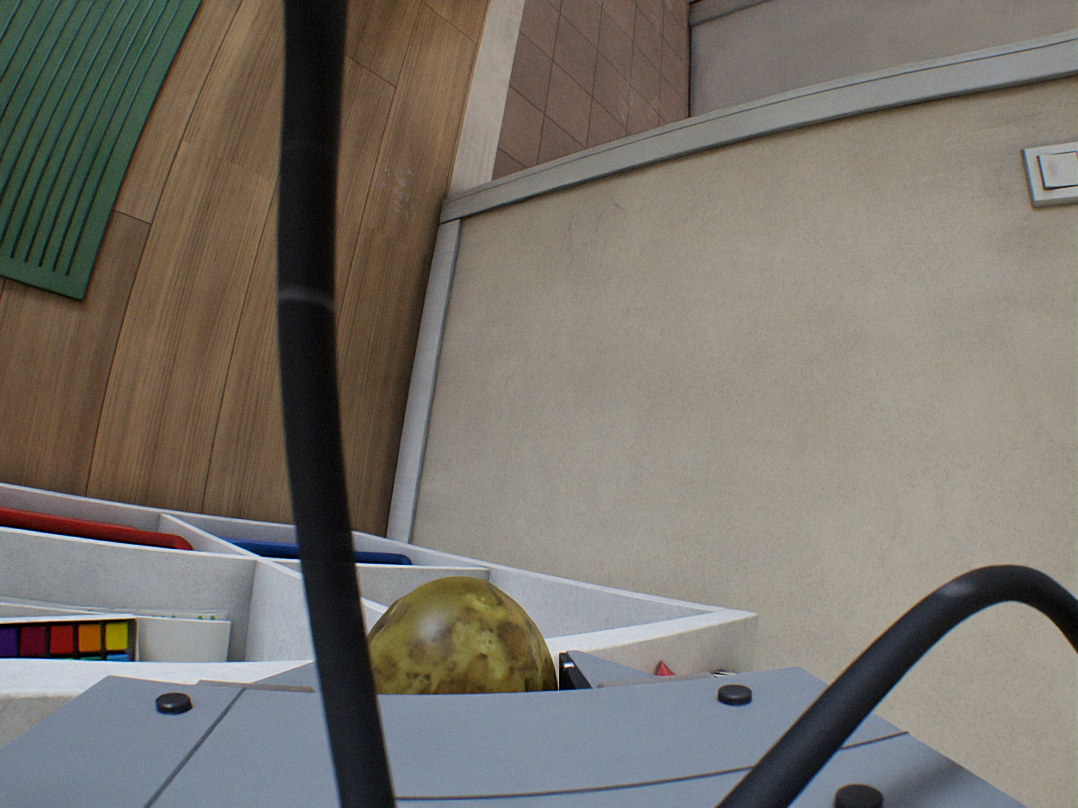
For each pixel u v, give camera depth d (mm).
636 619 692
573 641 411
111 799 58
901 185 716
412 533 1151
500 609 147
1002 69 635
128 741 72
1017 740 488
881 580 630
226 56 946
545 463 986
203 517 877
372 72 1195
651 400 889
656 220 962
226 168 957
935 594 54
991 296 618
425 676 128
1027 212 603
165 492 864
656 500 844
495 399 1095
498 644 138
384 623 151
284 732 83
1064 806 450
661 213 959
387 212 1222
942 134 689
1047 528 527
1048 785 461
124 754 68
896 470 650
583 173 1077
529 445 1017
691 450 829
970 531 580
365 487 1155
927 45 1752
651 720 91
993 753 498
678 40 2359
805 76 2049
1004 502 563
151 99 841
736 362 817
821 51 2024
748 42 2249
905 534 626
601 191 1054
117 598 480
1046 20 1493
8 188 679
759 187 855
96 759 66
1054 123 593
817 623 663
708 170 920
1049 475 538
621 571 850
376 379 1188
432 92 1323
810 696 96
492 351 1130
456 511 1089
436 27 1335
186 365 902
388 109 1227
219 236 949
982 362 612
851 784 63
